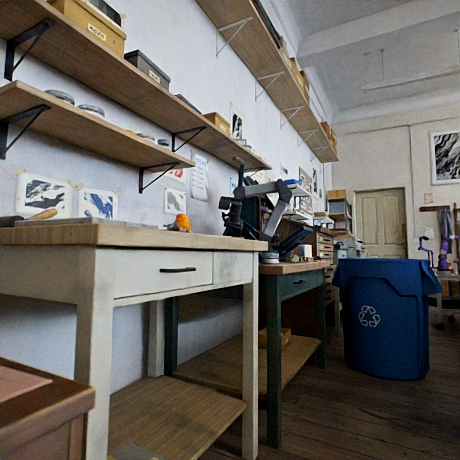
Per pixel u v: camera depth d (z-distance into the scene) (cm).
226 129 192.7
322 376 206.0
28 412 35.7
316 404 167.1
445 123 586.3
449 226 560.2
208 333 207.7
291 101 344.9
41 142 111.8
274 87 316.2
